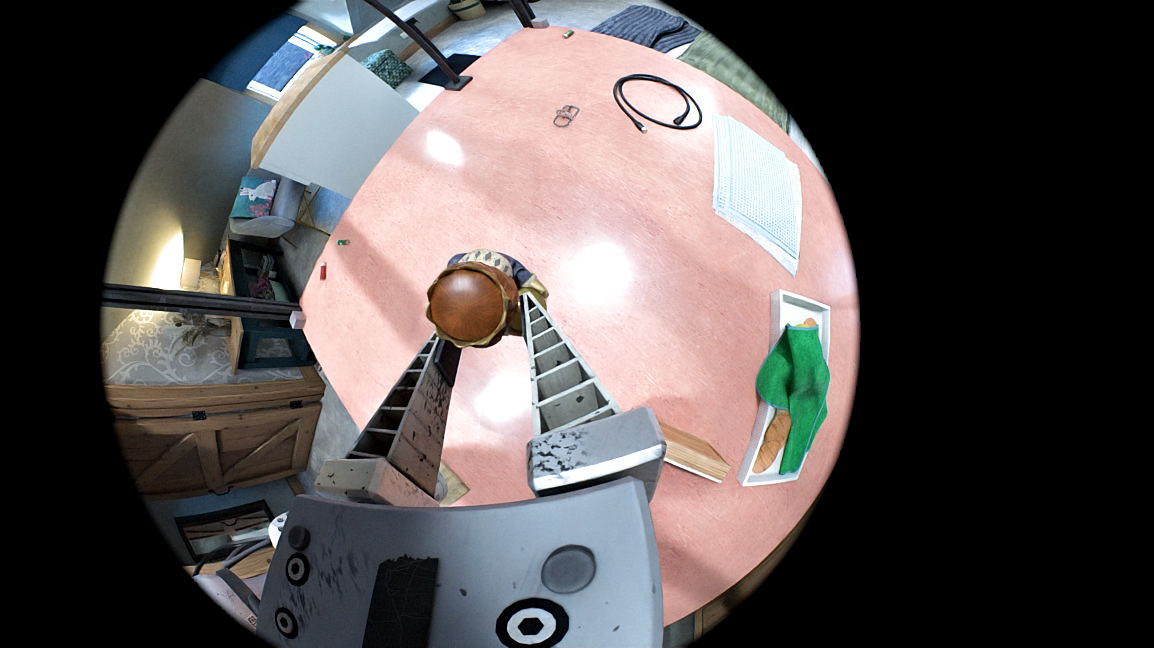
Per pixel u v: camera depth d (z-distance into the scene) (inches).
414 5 28.82
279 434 58.46
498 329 3.78
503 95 17.73
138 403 17.44
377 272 22.06
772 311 9.22
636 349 13.66
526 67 16.81
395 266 21.18
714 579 7.79
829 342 5.55
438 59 15.86
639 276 13.67
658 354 13.07
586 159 14.94
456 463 18.13
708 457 8.30
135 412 16.20
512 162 17.22
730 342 10.99
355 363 22.82
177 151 18.46
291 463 68.73
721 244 11.20
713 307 11.58
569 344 2.97
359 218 23.82
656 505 12.07
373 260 22.39
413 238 20.54
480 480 17.29
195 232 47.02
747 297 10.42
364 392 22.23
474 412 17.70
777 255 8.91
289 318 26.59
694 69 9.31
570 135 15.36
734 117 8.78
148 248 24.74
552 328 3.39
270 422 54.06
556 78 15.62
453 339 4.06
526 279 5.84
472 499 17.48
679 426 12.15
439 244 19.44
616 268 14.27
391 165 22.55
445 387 4.17
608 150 14.25
